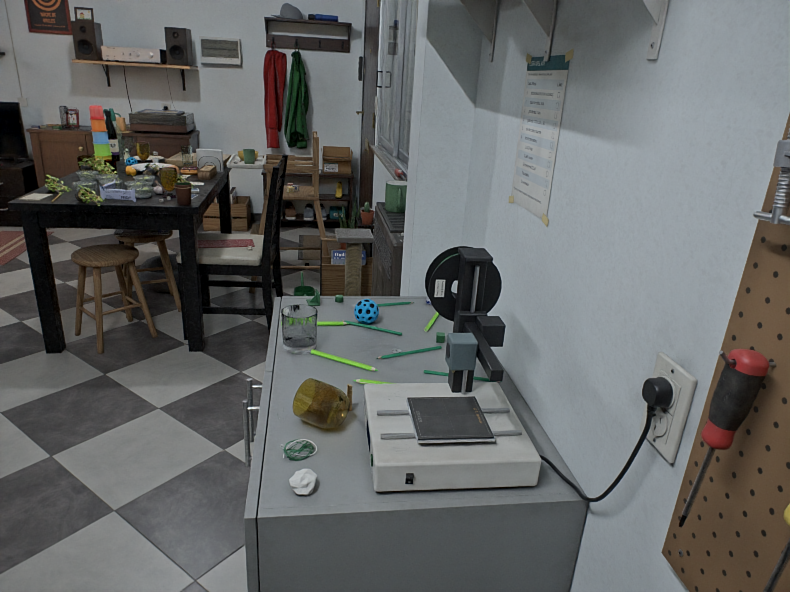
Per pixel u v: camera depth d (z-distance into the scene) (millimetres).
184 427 2330
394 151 3213
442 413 1003
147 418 2374
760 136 589
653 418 750
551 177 1091
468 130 1613
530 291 1197
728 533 605
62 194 2727
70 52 4705
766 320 554
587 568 953
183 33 4451
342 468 977
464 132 1614
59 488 1966
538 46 1156
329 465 983
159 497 1953
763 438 558
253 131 5122
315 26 4880
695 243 688
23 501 1901
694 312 690
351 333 1476
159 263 3909
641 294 799
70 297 3497
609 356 884
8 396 2468
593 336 933
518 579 985
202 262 2896
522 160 1238
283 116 5110
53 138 4554
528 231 1208
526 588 995
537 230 1161
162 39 4760
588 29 950
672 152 731
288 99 4914
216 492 1990
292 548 892
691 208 695
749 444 576
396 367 1320
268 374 1262
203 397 2545
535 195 1167
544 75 1123
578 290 985
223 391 2600
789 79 554
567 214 1027
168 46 4474
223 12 4748
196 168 3366
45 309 2753
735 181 623
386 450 928
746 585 580
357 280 3279
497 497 931
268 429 1070
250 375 2746
